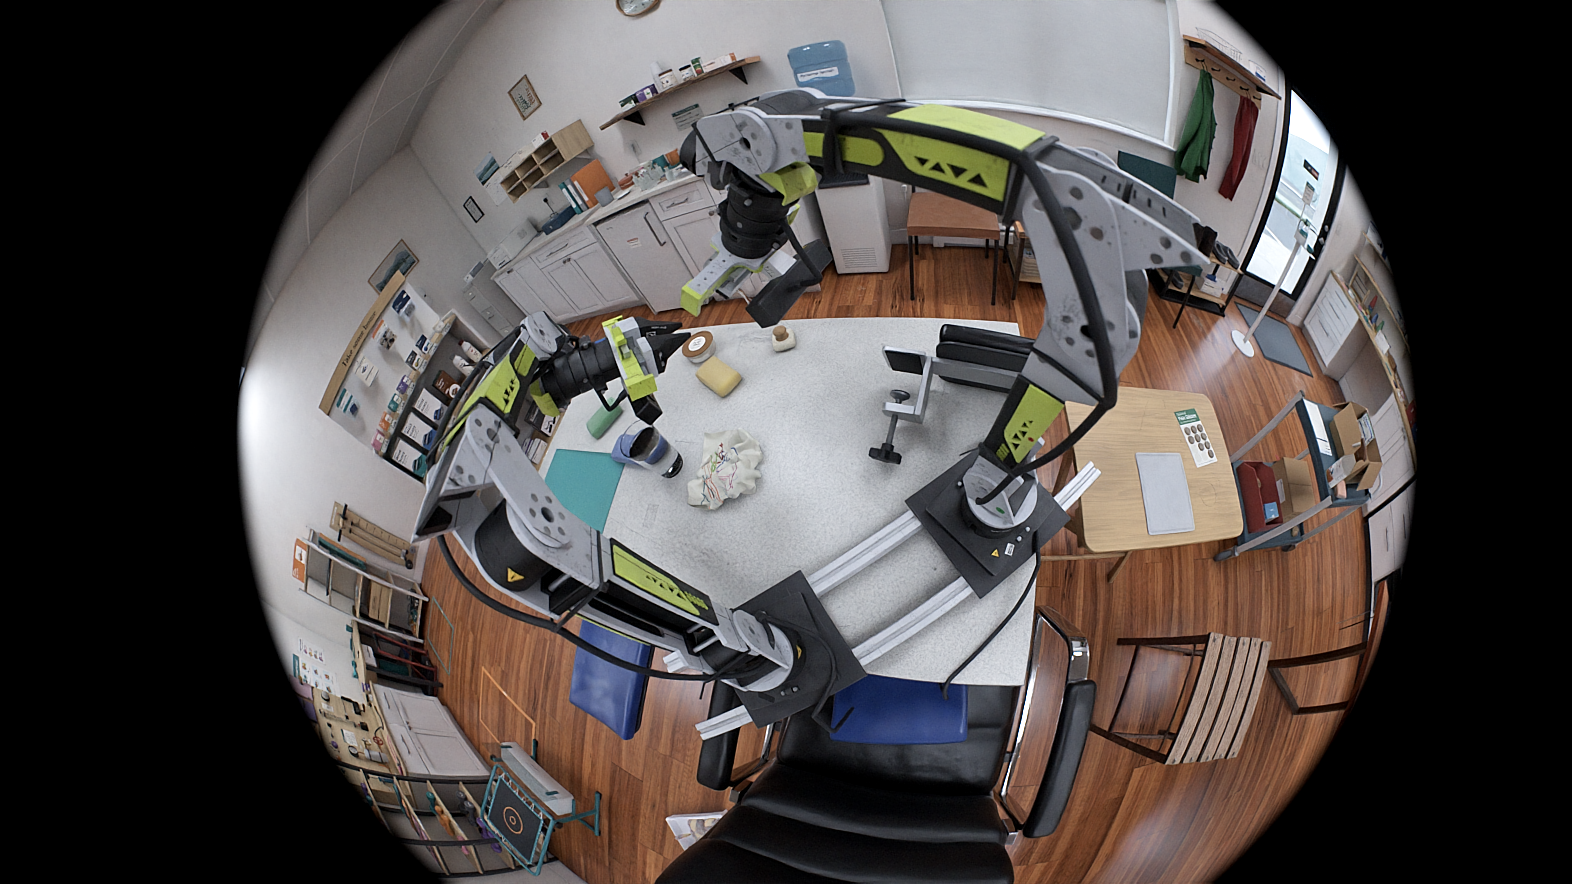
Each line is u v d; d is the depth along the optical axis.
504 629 1.383
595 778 0.915
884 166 0.152
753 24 0.882
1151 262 0.097
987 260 1.880
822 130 0.151
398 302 0.745
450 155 1.123
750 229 0.288
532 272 2.084
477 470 0.139
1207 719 0.316
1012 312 1.646
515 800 0.563
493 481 0.149
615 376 0.396
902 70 1.125
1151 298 1.502
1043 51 0.764
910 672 0.444
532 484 0.182
